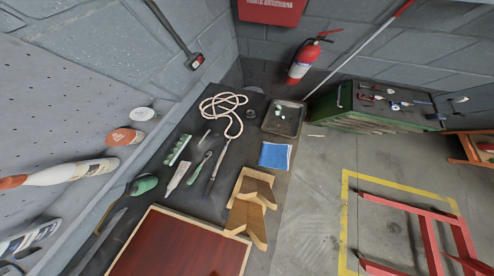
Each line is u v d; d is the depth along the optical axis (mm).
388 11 514
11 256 240
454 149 1365
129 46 316
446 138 1428
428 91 896
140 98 379
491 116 985
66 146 268
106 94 297
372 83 911
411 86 890
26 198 243
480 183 1203
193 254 378
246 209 388
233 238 397
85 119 279
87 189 295
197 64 545
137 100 372
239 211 368
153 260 371
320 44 746
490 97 808
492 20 463
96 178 307
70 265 377
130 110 365
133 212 441
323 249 971
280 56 932
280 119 627
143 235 399
